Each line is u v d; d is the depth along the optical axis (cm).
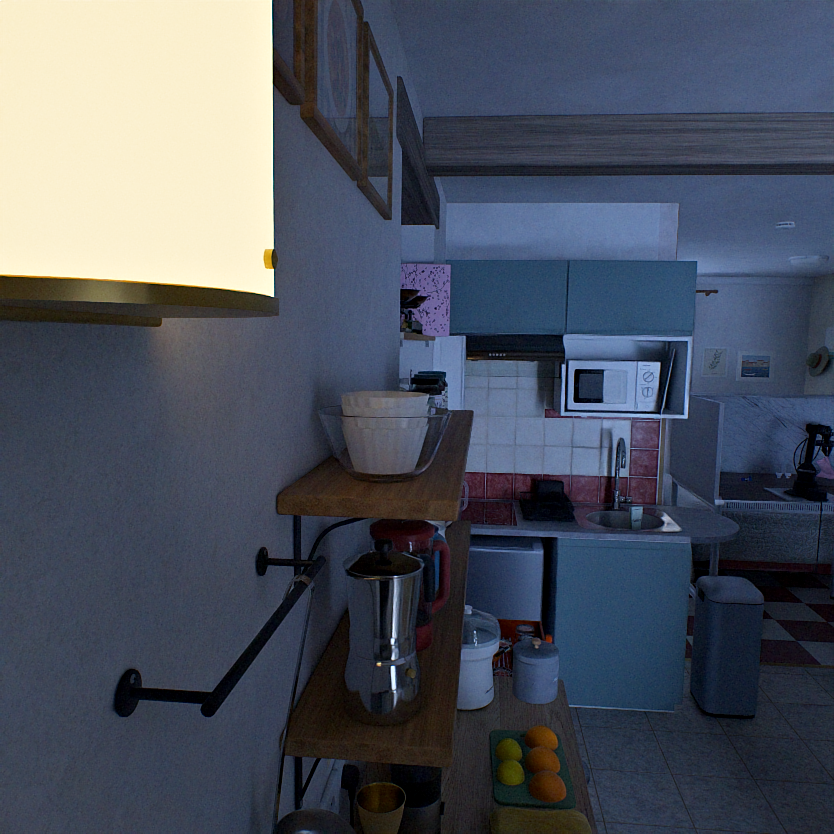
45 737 37.5
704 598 341.8
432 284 294.4
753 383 774.4
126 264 27.3
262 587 74.7
